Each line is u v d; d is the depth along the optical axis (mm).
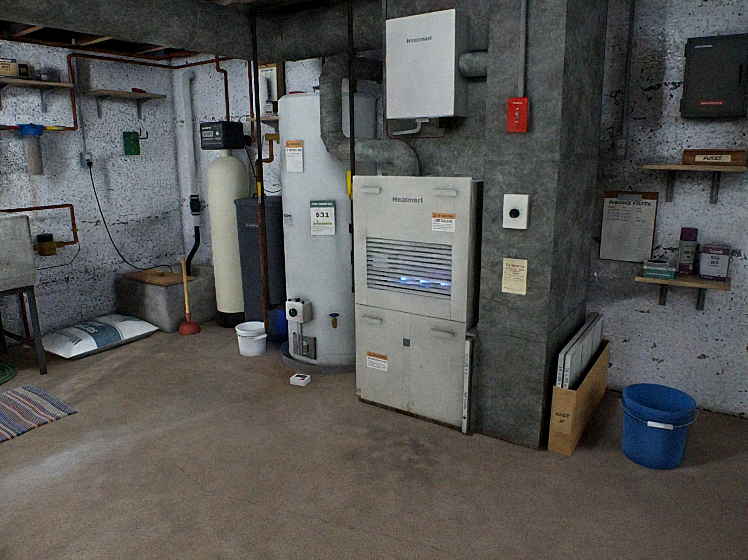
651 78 2195
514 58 1800
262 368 2866
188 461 1984
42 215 3276
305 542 1559
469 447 2068
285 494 1787
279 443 2111
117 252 3727
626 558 1468
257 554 1510
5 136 3043
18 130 3026
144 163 3817
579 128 1976
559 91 1740
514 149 1863
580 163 2049
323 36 2476
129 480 1862
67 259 3434
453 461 1974
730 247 2092
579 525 1611
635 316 2414
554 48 1721
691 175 2183
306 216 2649
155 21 2126
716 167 1973
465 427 2129
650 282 2351
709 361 2278
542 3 1713
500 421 2103
